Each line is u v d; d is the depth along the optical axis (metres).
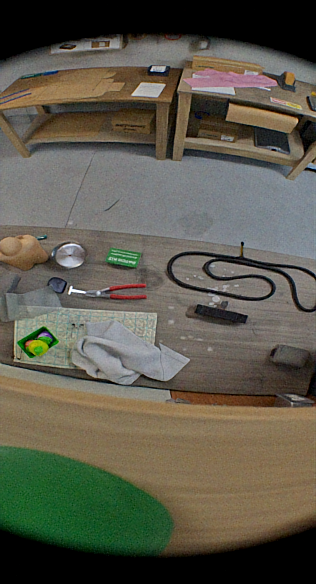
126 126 1.689
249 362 0.871
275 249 1.848
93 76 1.216
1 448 0.100
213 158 1.951
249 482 0.102
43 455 0.100
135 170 1.932
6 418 0.107
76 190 1.909
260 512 0.098
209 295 0.900
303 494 0.100
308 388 0.889
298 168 1.728
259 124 1.274
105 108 1.838
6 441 0.105
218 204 1.892
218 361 0.872
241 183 1.918
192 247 0.921
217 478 0.103
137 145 1.969
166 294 0.900
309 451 0.104
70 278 0.907
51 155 1.962
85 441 0.106
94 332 0.875
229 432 0.107
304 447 0.105
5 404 0.108
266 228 1.869
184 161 1.944
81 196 1.902
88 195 1.903
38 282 0.906
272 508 0.098
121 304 0.896
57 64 1.178
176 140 1.648
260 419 0.108
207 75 1.078
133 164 1.940
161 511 0.093
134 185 1.912
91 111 1.884
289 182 1.926
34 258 0.830
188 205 1.890
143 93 1.177
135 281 0.906
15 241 0.734
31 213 1.887
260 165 1.946
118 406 0.110
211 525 0.097
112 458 0.105
